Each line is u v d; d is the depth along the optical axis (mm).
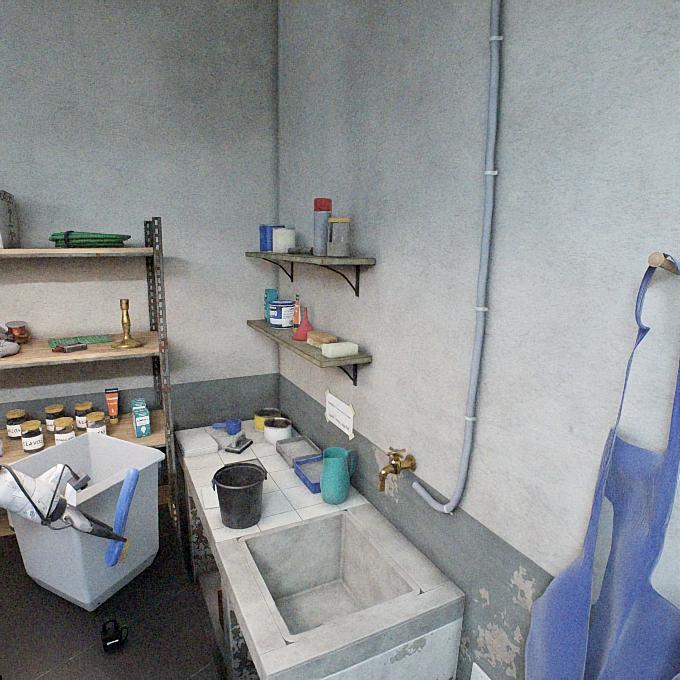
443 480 1314
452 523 1287
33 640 1065
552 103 899
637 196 767
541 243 956
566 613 866
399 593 1336
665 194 725
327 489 1673
